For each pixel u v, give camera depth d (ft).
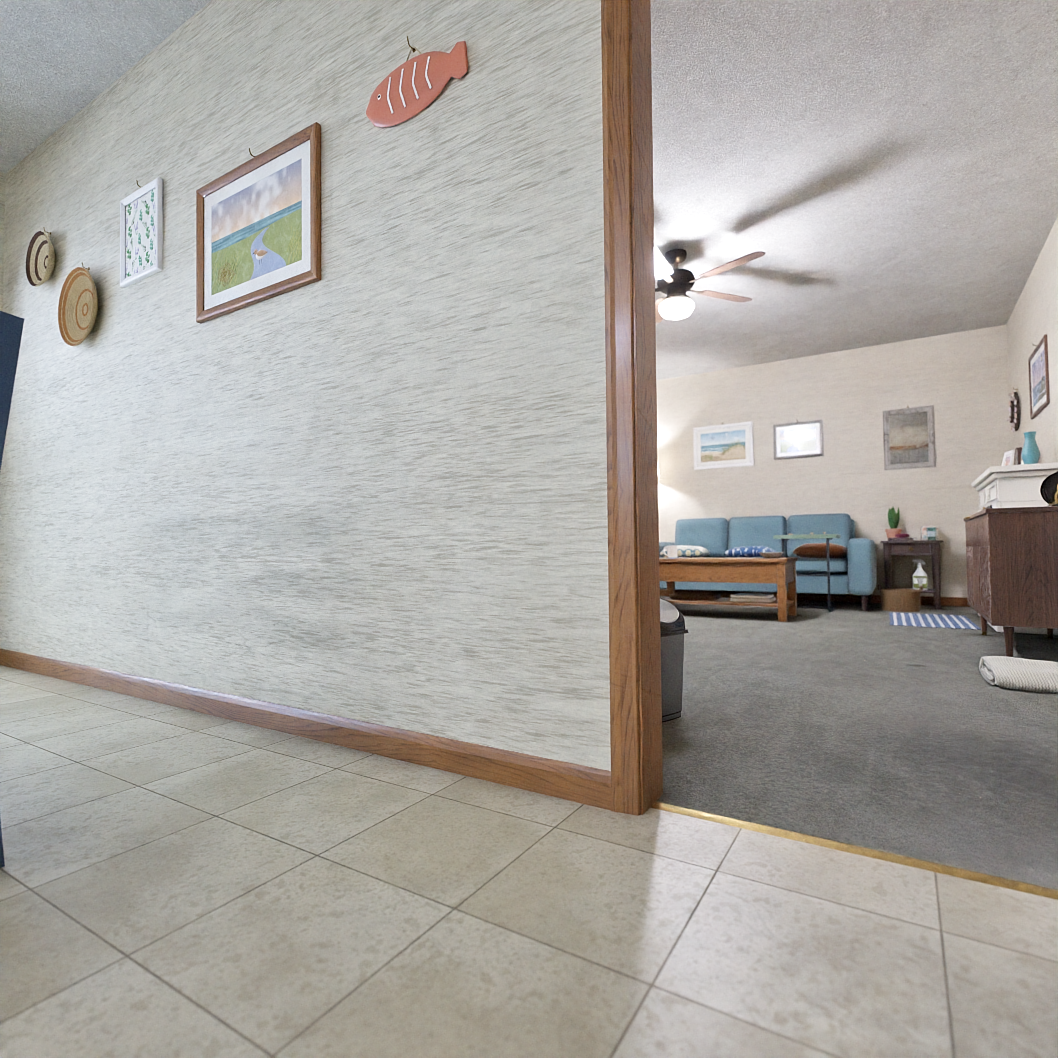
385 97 5.261
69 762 5.041
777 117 8.812
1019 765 4.788
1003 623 8.857
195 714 6.499
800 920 2.824
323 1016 2.266
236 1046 2.132
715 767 4.801
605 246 4.141
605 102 4.167
